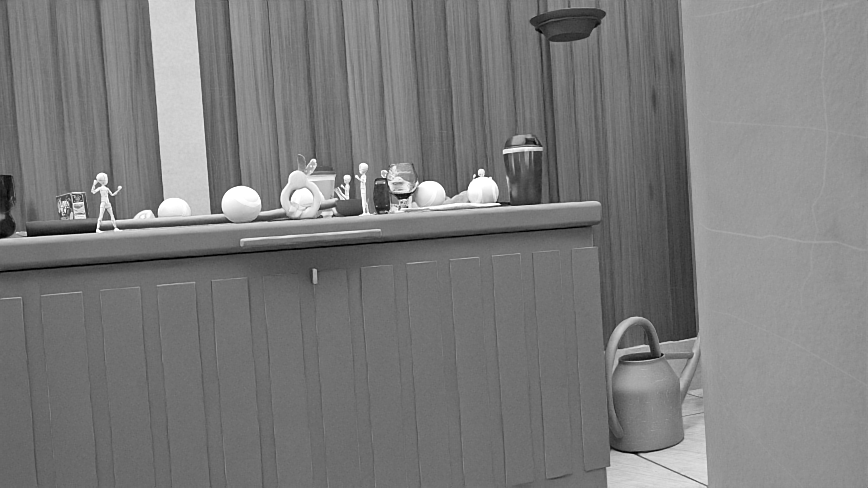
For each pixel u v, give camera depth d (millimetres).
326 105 1989
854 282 98
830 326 102
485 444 1482
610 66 2274
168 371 1285
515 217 1488
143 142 1846
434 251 1447
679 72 2367
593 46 2262
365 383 1403
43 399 1225
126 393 1264
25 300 1215
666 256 2355
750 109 112
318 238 1336
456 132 2107
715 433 126
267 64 1946
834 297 101
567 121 2234
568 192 2234
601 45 2261
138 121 1841
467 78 2124
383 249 1413
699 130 124
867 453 98
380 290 1409
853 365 99
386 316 1413
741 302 117
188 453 1297
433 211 1442
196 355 1300
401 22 2060
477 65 2139
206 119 1889
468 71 2125
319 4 1981
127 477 1265
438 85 2097
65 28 1781
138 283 1271
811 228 104
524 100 2180
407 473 1432
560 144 2222
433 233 1432
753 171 113
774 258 110
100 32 1816
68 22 1784
